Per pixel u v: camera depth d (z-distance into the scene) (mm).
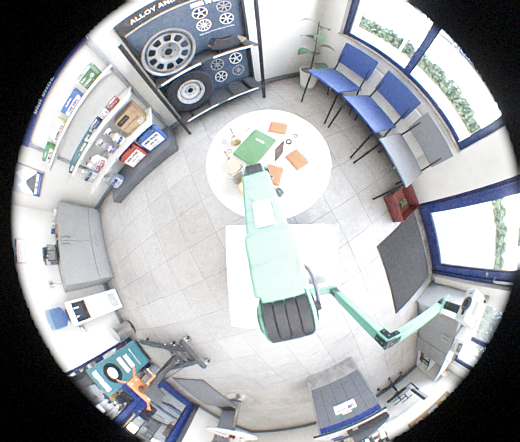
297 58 1103
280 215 231
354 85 875
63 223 549
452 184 543
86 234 952
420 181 949
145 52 304
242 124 772
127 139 844
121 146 842
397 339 162
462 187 430
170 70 603
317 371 1001
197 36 475
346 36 520
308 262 682
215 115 1382
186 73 718
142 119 812
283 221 221
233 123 777
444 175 611
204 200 1269
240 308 668
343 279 1137
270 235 204
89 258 889
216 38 551
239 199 720
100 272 996
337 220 1198
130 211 1309
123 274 1227
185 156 1336
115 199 1207
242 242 706
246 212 251
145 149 1238
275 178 717
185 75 731
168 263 1220
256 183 311
